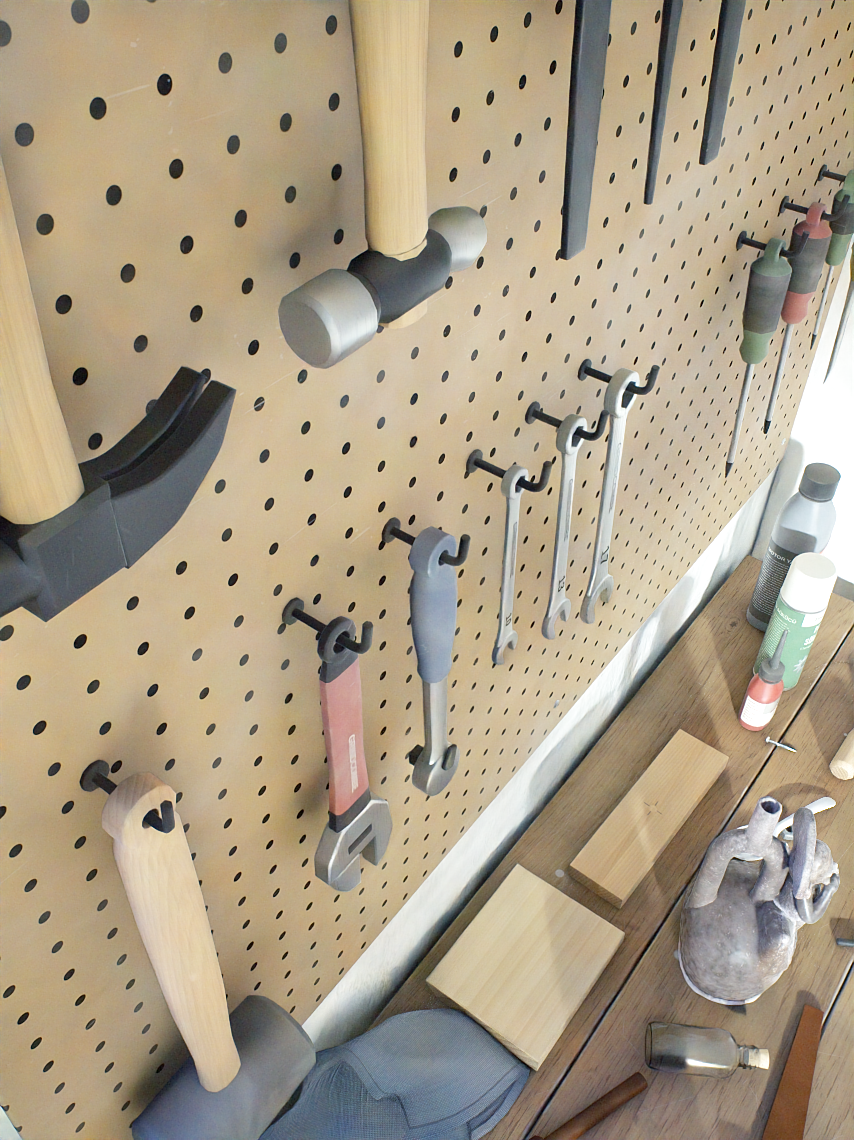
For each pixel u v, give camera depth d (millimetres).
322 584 520
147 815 420
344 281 367
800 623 1167
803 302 879
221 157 349
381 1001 983
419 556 530
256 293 391
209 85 333
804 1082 915
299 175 383
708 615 1333
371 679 611
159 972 486
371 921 788
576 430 616
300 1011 749
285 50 352
